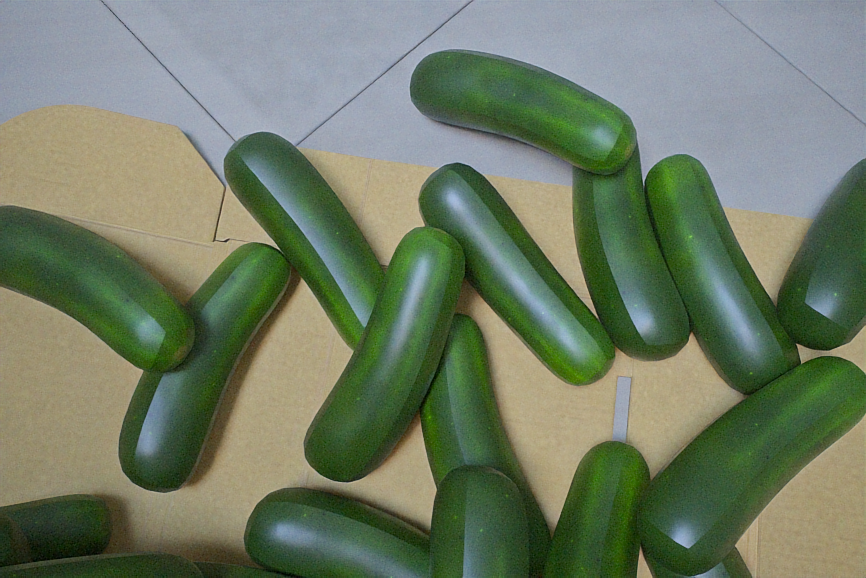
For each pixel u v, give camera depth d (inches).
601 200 17.15
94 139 18.35
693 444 14.84
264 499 15.54
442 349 15.55
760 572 16.37
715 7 20.44
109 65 20.08
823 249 15.82
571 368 16.30
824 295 15.31
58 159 18.11
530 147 19.39
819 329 15.44
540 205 18.82
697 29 20.27
